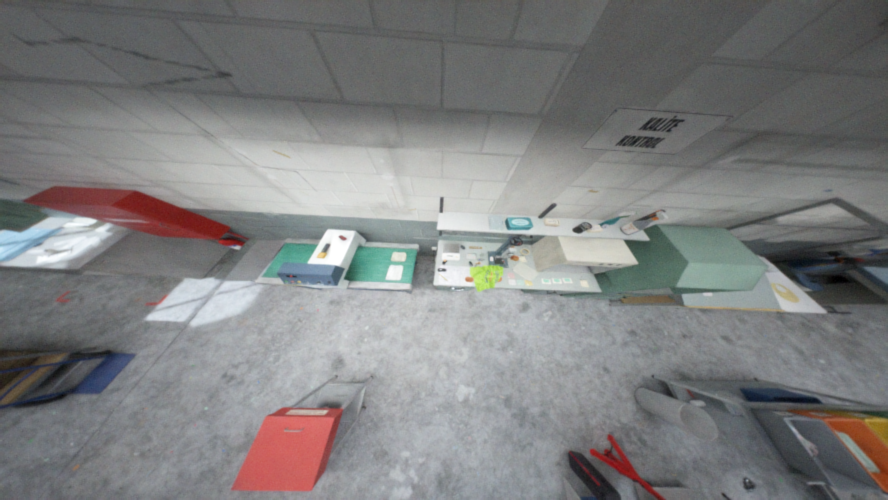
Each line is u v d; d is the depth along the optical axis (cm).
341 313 211.3
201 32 50.5
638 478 131.1
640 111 65.6
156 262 189.5
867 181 94.2
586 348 203.2
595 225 131.3
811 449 116.6
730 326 226.7
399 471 143.8
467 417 164.5
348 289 228.6
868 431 118.5
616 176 97.5
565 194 114.1
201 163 100.1
